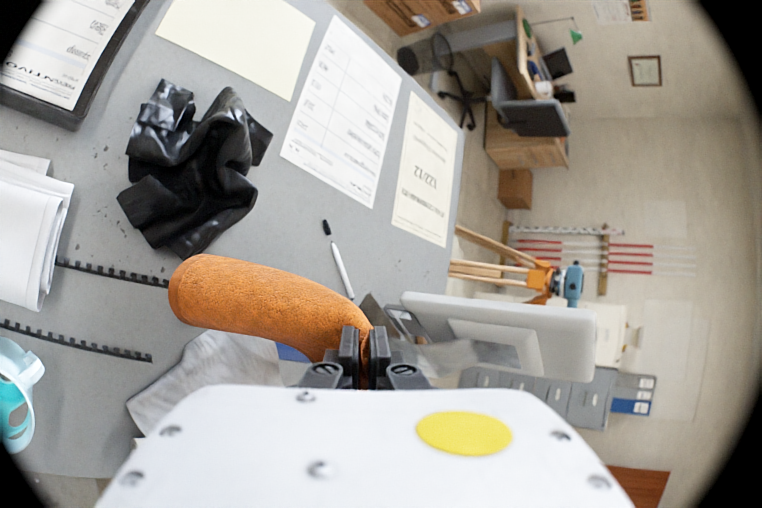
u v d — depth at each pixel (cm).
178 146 35.7
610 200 297.4
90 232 30.6
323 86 55.1
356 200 62.3
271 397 8.4
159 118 31.7
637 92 251.2
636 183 281.4
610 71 241.8
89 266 29.9
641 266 266.2
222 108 36.0
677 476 186.4
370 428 6.9
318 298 18.2
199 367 40.2
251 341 45.6
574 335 41.2
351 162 60.9
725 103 196.0
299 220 53.2
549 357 47.8
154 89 34.7
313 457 5.7
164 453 5.4
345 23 57.8
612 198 296.3
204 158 39.0
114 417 31.7
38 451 22.9
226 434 6.3
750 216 192.3
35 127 23.9
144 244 35.8
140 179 30.9
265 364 47.8
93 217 30.8
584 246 307.4
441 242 84.3
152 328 36.6
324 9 53.7
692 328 220.3
